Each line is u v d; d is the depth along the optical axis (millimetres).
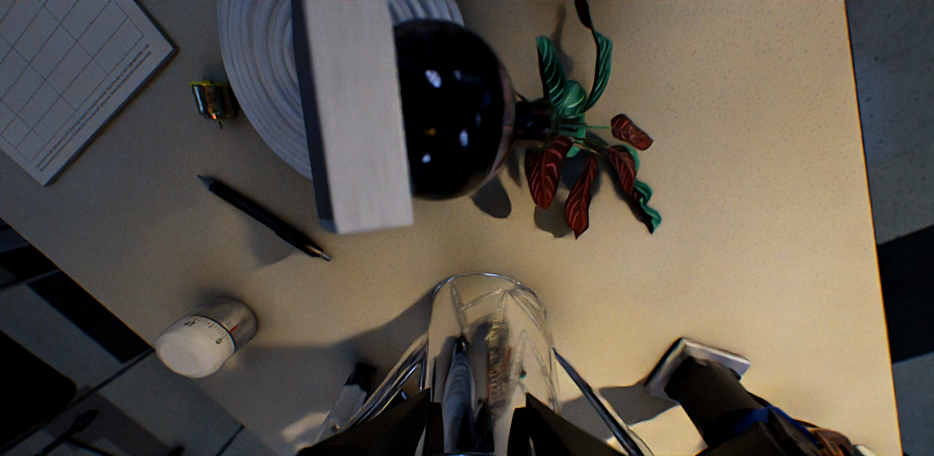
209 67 244
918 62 824
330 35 83
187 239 305
